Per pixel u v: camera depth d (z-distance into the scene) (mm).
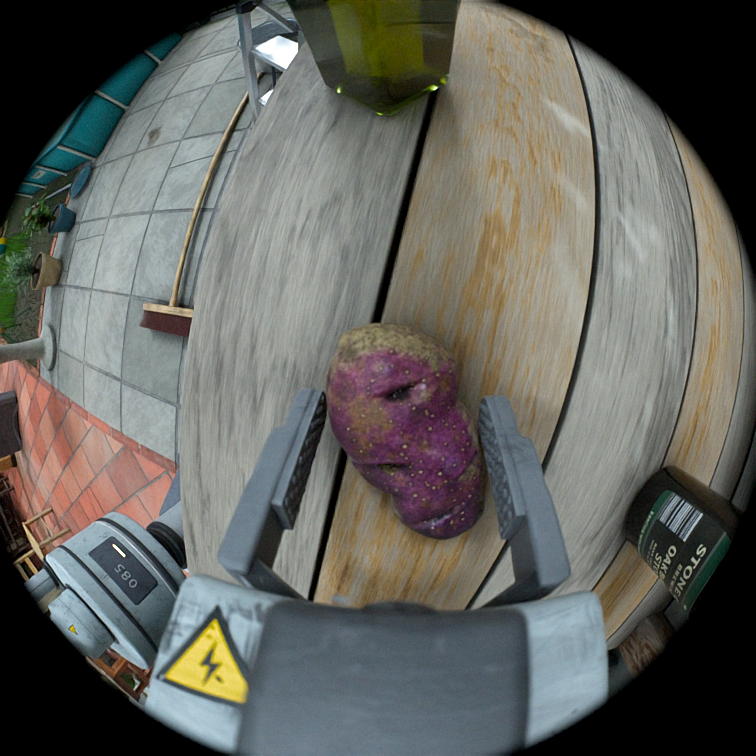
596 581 159
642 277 127
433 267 144
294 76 131
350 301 151
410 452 109
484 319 145
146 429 1171
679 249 117
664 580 87
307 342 156
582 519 153
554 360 143
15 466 1600
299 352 158
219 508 180
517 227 135
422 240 143
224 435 170
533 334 143
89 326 1149
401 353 108
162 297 1068
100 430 1230
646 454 142
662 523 107
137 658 294
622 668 156
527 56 106
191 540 189
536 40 97
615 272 130
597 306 135
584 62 94
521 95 117
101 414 1211
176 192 996
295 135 139
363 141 137
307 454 108
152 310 1005
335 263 149
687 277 119
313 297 153
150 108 930
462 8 97
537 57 104
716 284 112
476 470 123
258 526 74
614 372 139
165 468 1186
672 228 115
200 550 190
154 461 1191
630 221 122
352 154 139
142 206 1023
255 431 167
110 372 1162
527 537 71
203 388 168
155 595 418
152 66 817
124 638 276
